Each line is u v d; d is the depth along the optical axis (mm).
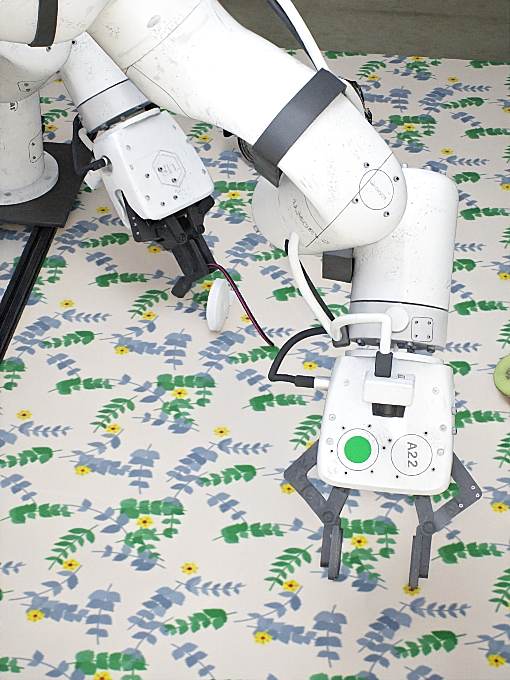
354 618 1476
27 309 1846
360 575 1519
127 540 1553
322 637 1458
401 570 1525
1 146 1940
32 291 1873
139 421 1692
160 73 1235
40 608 1483
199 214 1816
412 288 1304
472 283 1893
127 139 1762
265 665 1431
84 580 1511
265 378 1750
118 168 1757
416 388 1308
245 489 1611
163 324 1825
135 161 1759
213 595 1497
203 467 1636
